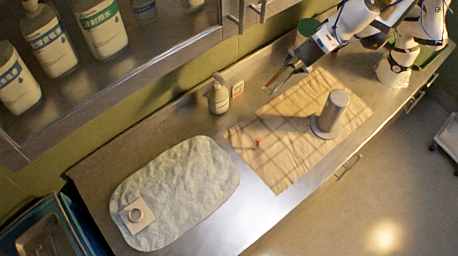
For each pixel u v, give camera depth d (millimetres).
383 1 1669
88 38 521
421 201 1931
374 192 1964
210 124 1205
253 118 1226
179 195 1038
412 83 1362
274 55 1405
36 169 900
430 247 1760
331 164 1135
